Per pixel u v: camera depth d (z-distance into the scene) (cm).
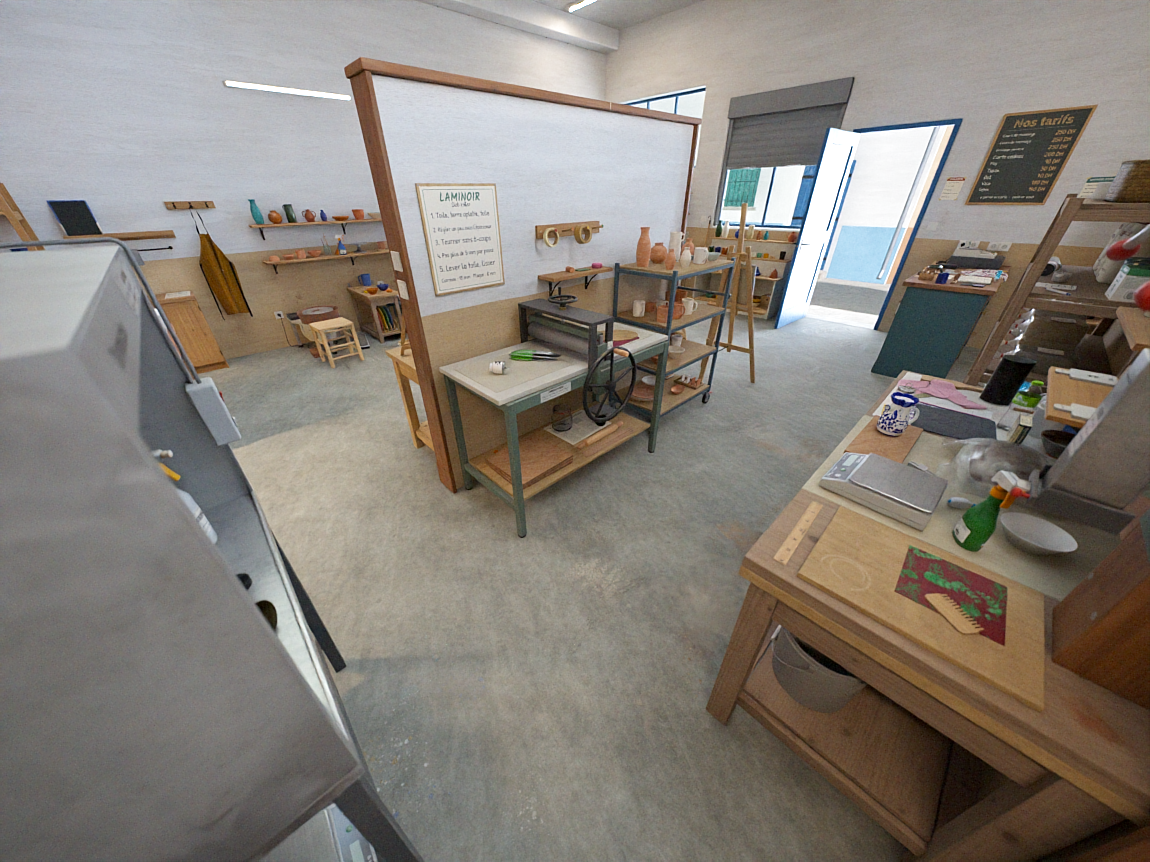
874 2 425.6
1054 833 75.4
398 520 232.2
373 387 394.0
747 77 530.6
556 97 199.7
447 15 491.0
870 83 449.5
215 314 447.4
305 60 421.0
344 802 61.0
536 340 244.4
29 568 28.2
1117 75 340.7
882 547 103.2
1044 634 84.1
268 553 96.2
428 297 196.6
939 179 437.7
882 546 103.5
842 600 91.3
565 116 210.8
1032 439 148.6
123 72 347.1
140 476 30.4
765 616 108.2
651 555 207.1
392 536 221.4
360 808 64.2
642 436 307.7
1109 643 72.1
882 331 522.6
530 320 236.9
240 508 110.3
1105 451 66.9
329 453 293.9
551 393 191.6
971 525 101.6
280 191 446.2
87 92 338.6
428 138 170.8
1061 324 191.2
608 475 266.0
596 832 117.8
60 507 28.1
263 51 398.4
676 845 115.2
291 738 49.5
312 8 410.4
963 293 338.5
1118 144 351.9
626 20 592.7
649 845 115.3
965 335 347.0
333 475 270.6
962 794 108.9
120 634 33.3
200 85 379.0
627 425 277.9
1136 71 333.9
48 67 322.1
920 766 114.3
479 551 211.1
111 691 34.4
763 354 456.5
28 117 324.3
